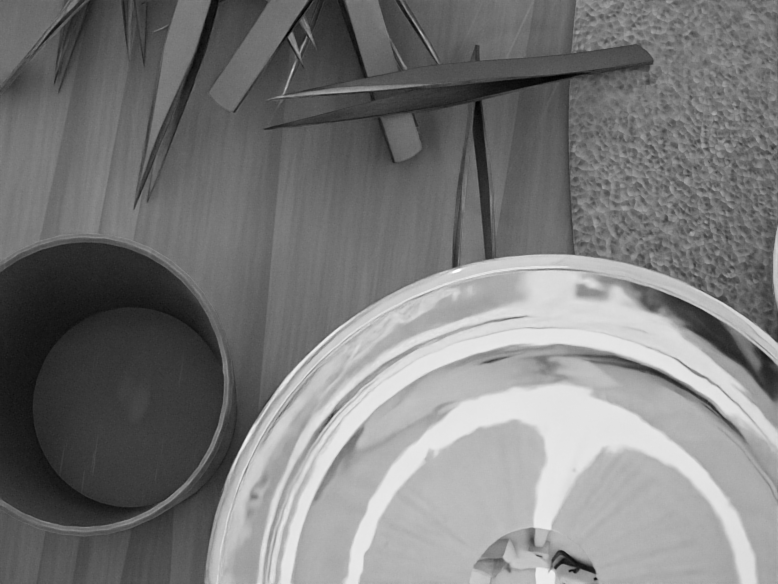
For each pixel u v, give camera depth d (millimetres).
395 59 581
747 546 521
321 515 520
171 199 602
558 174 603
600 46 605
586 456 542
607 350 514
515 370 525
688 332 487
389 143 589
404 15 608
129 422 591
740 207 600
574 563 553
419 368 513
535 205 602
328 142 604
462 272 469
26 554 591
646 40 605
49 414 591
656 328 494
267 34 554
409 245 601
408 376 514
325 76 606
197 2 569
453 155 604
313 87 606
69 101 605
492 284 477
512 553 555
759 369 478
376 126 605
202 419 591
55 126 605
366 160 603
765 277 598
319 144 604
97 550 591
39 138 604
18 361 566
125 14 594
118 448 590
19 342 559
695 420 518
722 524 526
